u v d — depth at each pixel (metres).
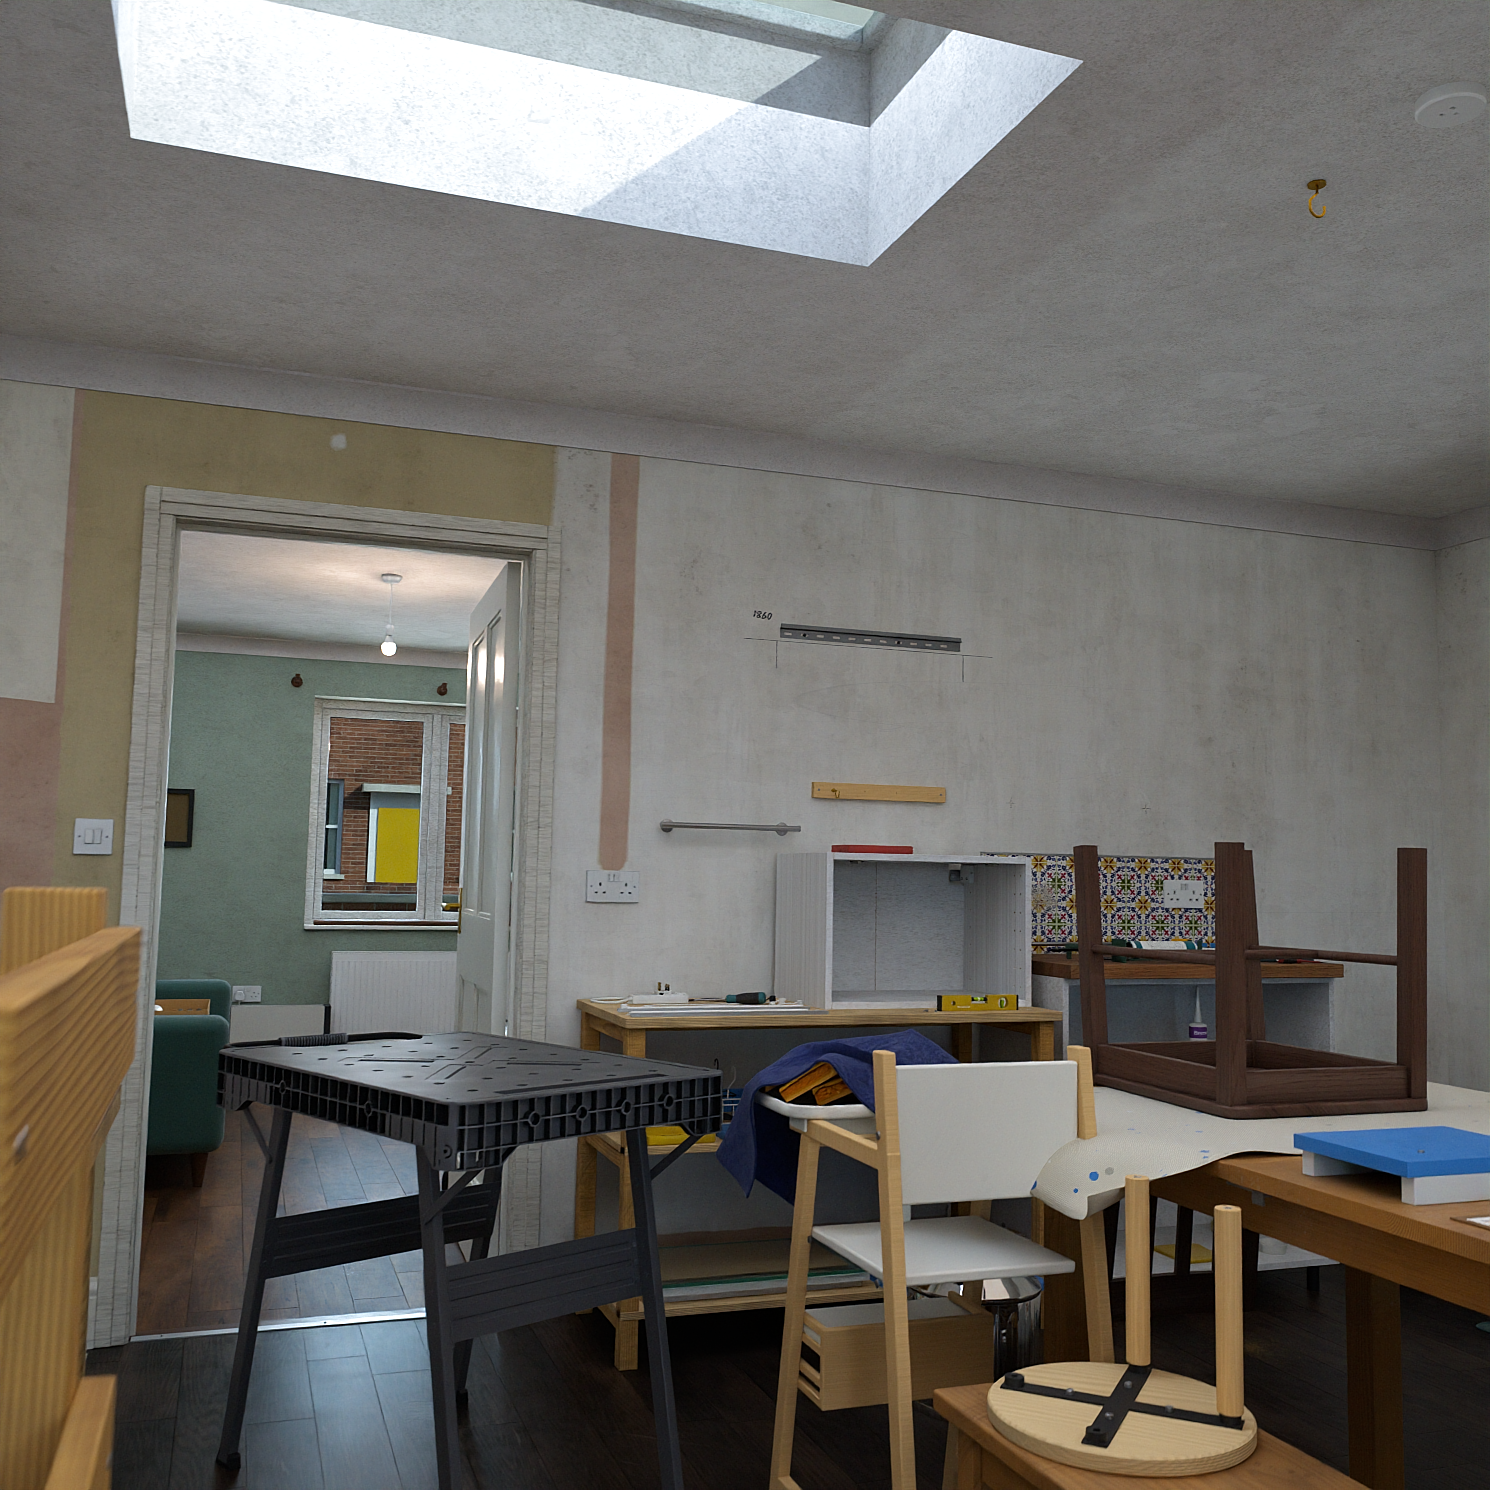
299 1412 2.986
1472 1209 1.723
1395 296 3.043
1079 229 2.759
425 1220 2.336
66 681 3.471
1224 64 2.196
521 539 3.867
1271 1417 3.063
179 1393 3.081
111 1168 3.400
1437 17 2.067
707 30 2.867
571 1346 3.436
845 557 4.199
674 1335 3.533
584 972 3.837
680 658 4.002
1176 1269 2.829
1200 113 2.336
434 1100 2.245
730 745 4.030
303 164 2.576
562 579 3.907
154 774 3.510
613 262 2.948
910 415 3.883
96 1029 0.527
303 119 2.582
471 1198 2.987
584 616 3.919
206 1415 2.960
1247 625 4.664
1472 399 3.671
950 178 2.605
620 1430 2.923
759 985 4.000
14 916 0.702
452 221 2.776
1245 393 3.659
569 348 3.436
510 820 3.936
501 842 3.924
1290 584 4.737
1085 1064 2.195
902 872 4.126
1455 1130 1.972
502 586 4.070
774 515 4.134
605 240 2.847
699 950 3.950
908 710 4.226
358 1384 3.155
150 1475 2.664
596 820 3.883
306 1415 2.971
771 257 2.910
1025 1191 2.147
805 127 2.923
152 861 3.492
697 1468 2.743
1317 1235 1.932
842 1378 2.296
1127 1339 1.935
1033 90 2.335
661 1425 2.565
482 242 2.866
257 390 3.657
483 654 4.428
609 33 2.796
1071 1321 2.487
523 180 2.712
